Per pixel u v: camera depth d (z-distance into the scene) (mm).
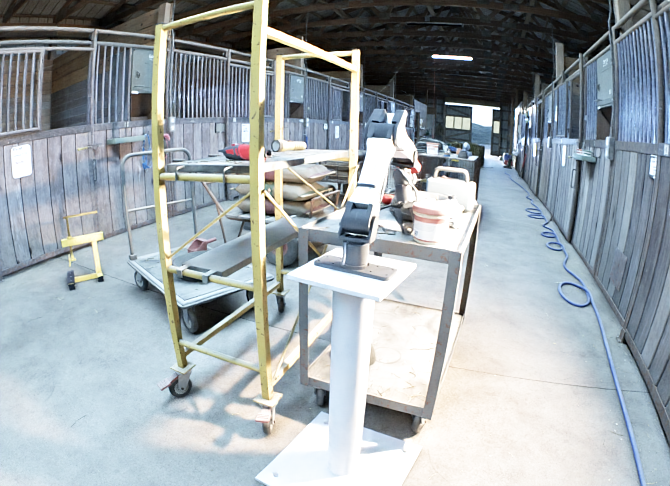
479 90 17274
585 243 3270
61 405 1277
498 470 1105
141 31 4014
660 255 1473
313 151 1720
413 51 10451
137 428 1257
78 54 4653
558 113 4474
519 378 1626
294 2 8449
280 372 1373
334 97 8324
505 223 4689
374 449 1246
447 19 6710
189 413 1391
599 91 2764
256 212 1095
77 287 2454
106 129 3381
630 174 2103
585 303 2330
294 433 1336
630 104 2032
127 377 1558
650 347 1419
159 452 1159
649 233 1638
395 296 2541
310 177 2841
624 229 2200
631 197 2081
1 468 831
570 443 1161
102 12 5618
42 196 2767
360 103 10157
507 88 15645
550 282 2777
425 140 7330
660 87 1378
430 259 1068
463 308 1886
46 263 2888
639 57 1709
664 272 1402
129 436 1206
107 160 3498
